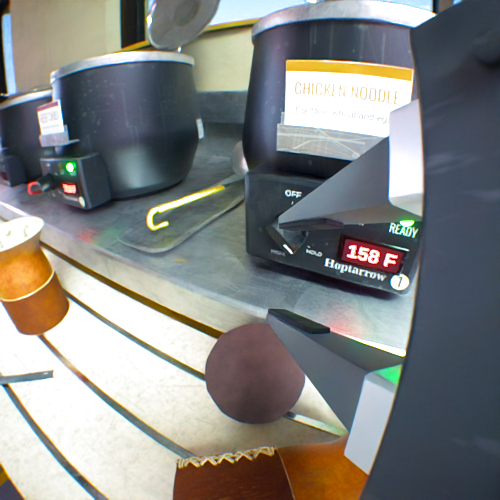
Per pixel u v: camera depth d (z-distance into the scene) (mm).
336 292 270
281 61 223
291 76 189
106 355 261
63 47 921
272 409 202
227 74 712
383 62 176
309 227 100
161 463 170
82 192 392
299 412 217
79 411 198
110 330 294
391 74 156
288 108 203
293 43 206
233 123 740
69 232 383
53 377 221
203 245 350
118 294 352
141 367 253
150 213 350
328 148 202
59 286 301
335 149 199
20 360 233
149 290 319
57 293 291
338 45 184
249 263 315
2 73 1541
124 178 445
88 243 354
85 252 364
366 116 180
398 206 54
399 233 207
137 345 278
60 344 265
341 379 62
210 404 223
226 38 654
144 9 822
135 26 862
